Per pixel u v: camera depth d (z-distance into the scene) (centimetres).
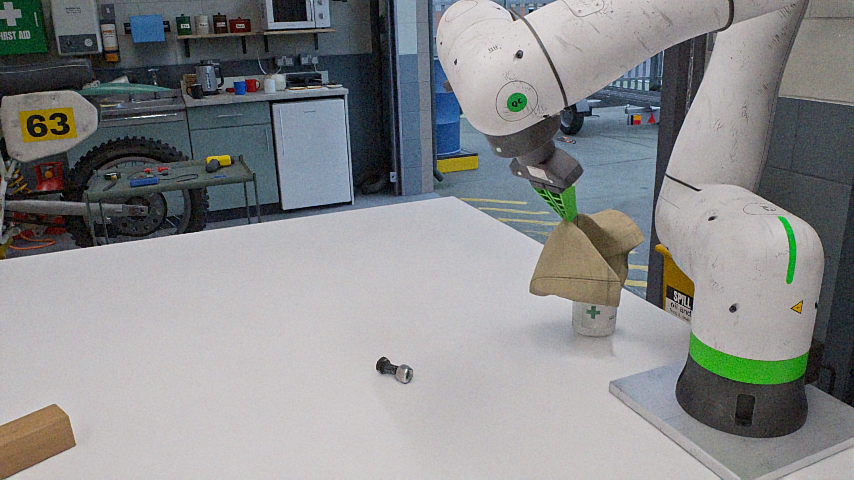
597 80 65.2
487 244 146.5
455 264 135.2
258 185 479.3
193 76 483.6
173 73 489.0
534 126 81.4
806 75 186.7
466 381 91.4
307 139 482.6
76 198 290.3
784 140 197.2
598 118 906.7
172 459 76.2
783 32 80.3
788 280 68.8
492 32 67.0
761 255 68.8
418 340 103.6
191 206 313.5
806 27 184.1
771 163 203.0
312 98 492.6
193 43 488.5
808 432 74.4
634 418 81.5
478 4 75.9
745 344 72.2
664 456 74.1
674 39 65.0
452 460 75.0
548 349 99.5
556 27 63.2
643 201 498.8
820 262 69.6
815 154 187.9
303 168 487.5
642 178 568.7
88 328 110.8
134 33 453.3
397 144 527.2
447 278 128.0
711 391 76.3
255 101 462.0
